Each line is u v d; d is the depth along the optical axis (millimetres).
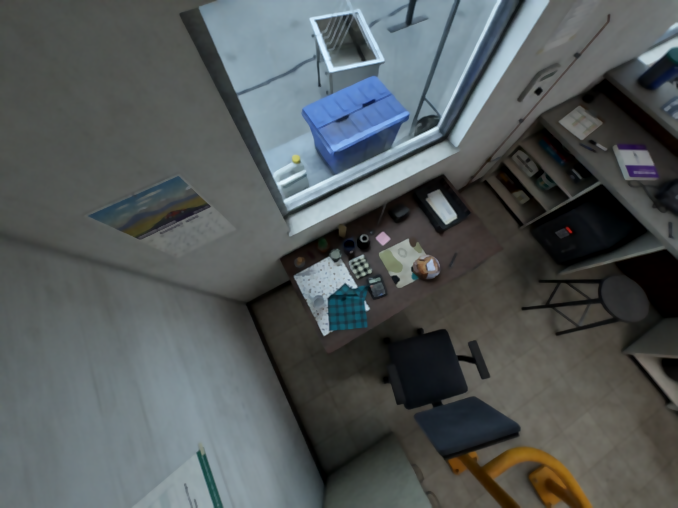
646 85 1748
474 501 1875
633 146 1757
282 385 2055
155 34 450
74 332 672
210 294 1632
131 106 526
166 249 1001
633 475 1923
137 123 560
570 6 970
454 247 1737
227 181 855
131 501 595
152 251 970
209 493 822
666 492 1888
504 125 1710
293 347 2218
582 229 2099
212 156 738
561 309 2326
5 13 349
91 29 405
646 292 2338
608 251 2175
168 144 639
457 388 1707
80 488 517
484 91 1266
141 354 852
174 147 654
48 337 605
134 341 851
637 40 1603
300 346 2220
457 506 1866
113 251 863
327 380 2135
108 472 581
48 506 459
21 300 589
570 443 1992
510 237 2552
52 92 445
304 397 2094
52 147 516
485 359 2190
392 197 1813
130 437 673
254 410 1405
